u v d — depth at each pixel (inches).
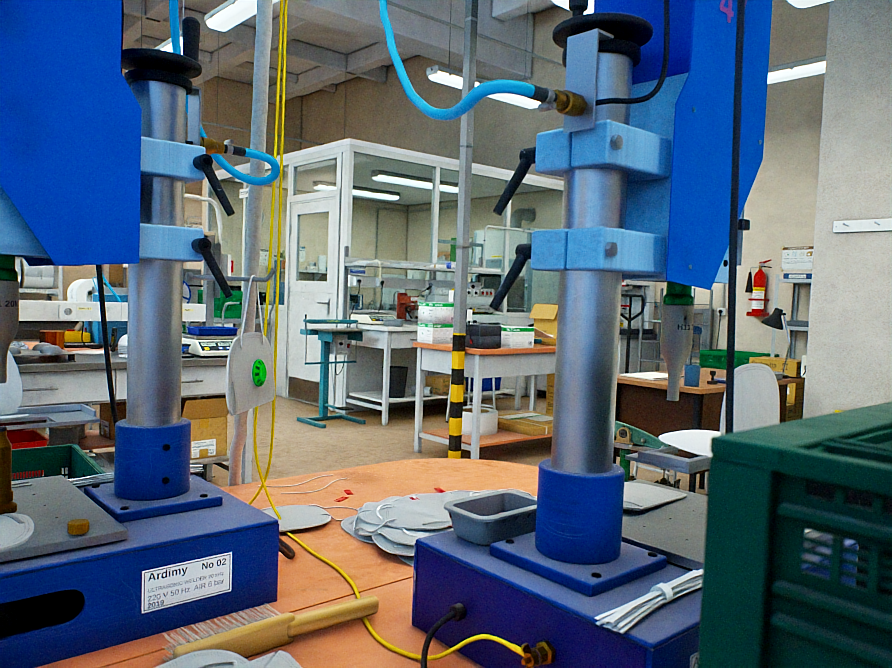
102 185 34.62
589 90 29.49
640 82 33.58
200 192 490.76
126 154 35.23
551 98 28.39
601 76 30.59
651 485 44.37
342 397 268.31
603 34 29.47
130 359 38.40
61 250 33.64
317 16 293.79
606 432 31.68
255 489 58.51
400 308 275.41
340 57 434.04
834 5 153.21
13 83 31.95
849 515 14.25
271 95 509.26
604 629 26.97
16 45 31.93
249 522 36.92
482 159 392.44
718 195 33.86
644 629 26.54
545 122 358.50
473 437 188.31
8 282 34.07
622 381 147.78
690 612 28.14
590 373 31.27
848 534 14.27
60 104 33.22
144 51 36.46
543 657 28.49
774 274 273.70
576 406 31.48
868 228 148.06
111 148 34.77
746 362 265.11
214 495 39.52
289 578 40.84
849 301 151.49
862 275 149.57
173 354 38.88
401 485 61.37
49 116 32.96
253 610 34.08
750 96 35.20
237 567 36.24
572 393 31.55
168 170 37.34
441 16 324.52
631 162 30.50
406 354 287.19
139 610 33.19
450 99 411.68
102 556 31.97
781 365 209.50
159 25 399.68
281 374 303.66
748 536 15.42
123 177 35.21
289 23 370.48
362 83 477.30
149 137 37.47
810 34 263.09
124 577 32.65
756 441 15.62
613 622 26.06
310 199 283.41
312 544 46.41
